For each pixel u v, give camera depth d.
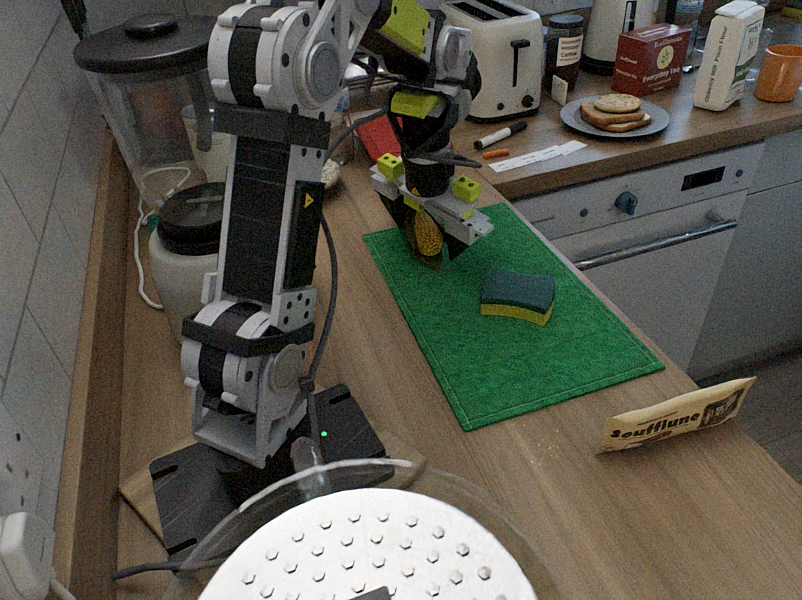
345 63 0.448
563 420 0.611
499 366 0.671
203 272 0.637
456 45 0.618
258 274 0.462
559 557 0.499
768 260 1.455
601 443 0.564
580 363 0.666
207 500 0.538
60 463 0.494
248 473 0.490
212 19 0.586
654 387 0.638
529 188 1.046
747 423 1.688
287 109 0.410
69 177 0.758
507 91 1.176
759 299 1.544
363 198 1.004
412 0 0.521
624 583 0.478
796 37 1.642
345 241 0.903
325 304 0.786
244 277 0.468
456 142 1.156
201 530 0.514
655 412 0.541
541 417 0.616
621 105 1.126
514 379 0.654
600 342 0.691
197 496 0.541
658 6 1.601
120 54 0.510
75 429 0.525
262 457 0.476
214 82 0.415
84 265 0.720
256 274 0.463
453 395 0.641
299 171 0.440
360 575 0.257
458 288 0.787
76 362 0.594
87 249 0.753
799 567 0.478
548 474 0.562
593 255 1.216
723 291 1.467
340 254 0.876
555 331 0.710
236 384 0.443
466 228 0.723
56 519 0.455
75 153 0.821
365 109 1.322
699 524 0.513
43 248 0.592
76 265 0.688
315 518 0.279
